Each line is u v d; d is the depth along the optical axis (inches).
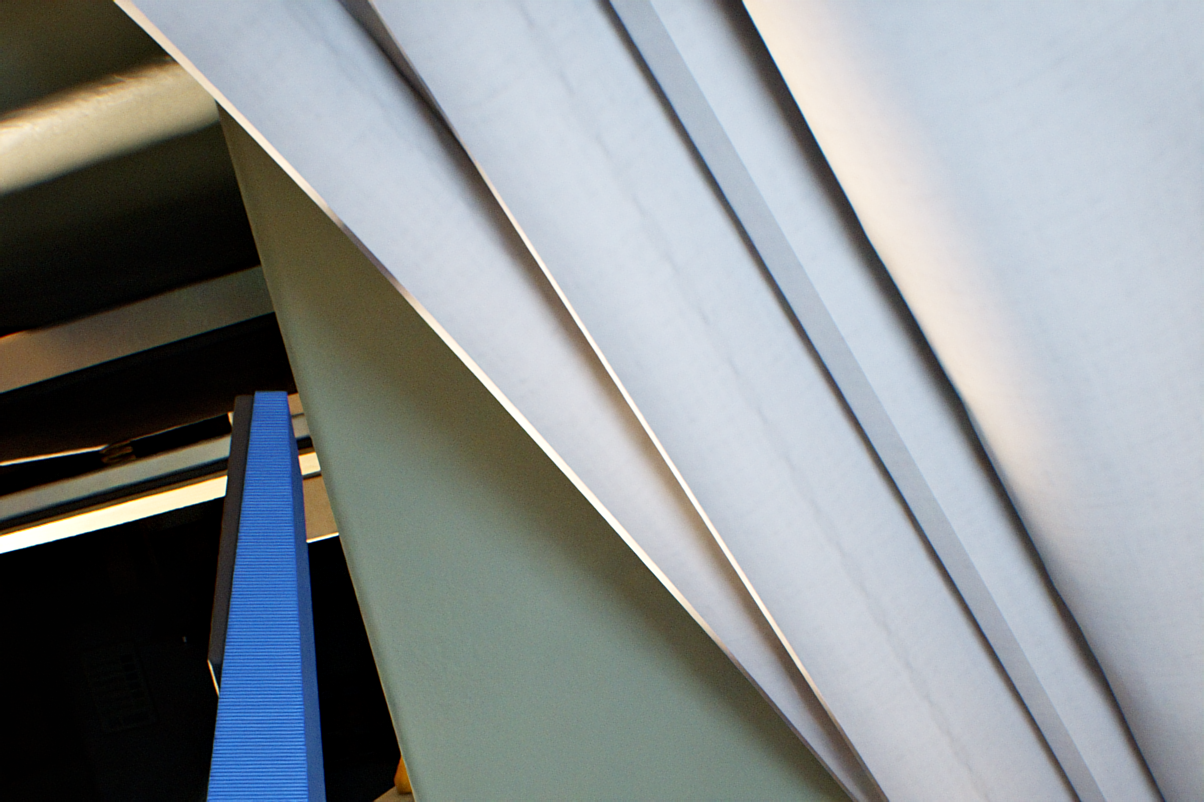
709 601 7.12
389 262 5.86
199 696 330.09
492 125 5.17
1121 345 5.04
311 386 9.39
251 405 7.18
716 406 5.91
